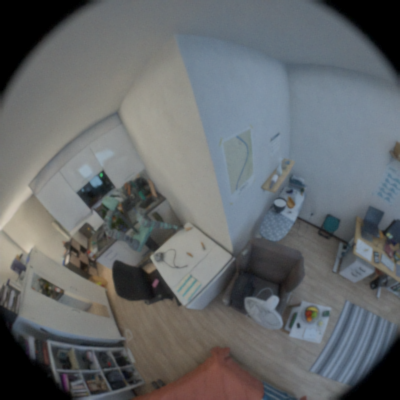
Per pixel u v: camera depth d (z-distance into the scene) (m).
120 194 2.406
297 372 0.561
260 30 0.248
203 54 0.378
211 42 0.354
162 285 1.636
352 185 1.104
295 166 1.747
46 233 1.658
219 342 1.255
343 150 1.001
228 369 0.684
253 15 0.141
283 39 0.295
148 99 0.714
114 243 1.966
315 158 1.404
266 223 1.492
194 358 1.113
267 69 0.686
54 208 1.192
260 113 0.845
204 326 1.476
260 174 1.205
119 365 0.837
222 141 0.701
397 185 0.459
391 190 0.564
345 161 1.049
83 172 1.421
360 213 1.131
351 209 1.255
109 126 1.447
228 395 0.408
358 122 0.644
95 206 1.747
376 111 0.373
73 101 0.358
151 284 1.676
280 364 0.764
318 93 0.829
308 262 1.681
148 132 1.086
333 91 0.671
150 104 0.743
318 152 1.317
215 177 0.791
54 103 0.230
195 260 1.559
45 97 0.147
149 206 2.521
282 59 0.684
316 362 0.543
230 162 0.821
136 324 1.588
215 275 1.378
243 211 1.237
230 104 0.624
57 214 1.251
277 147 1.290
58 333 0.444
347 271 1.108
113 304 1.898
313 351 0.701
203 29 0.249
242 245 1.635
